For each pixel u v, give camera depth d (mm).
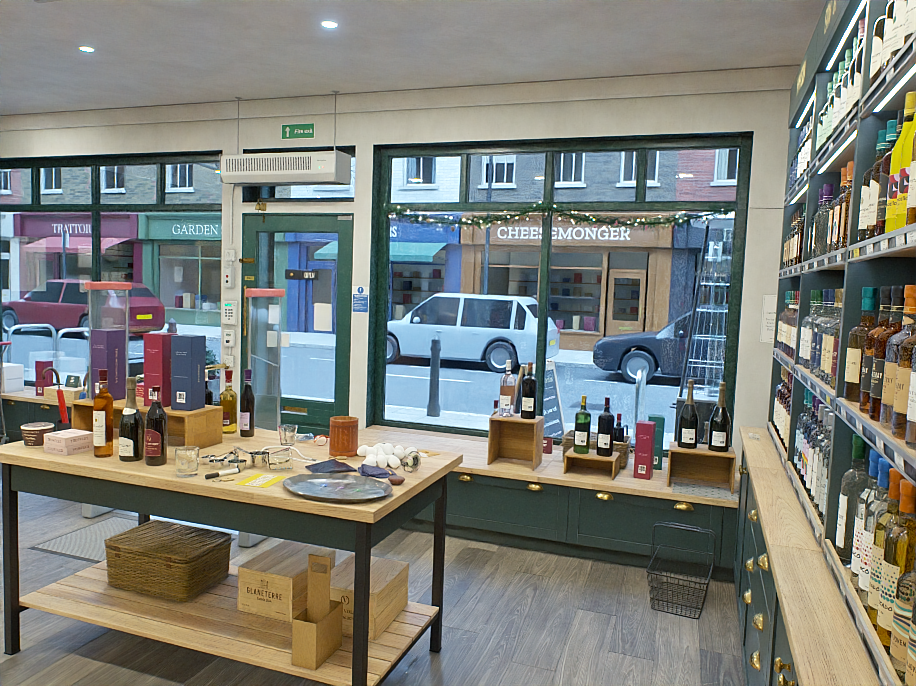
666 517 3930
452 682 2790
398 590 2889
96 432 2707
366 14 3587
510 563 4019
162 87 5126
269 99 5320
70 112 5994
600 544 4058
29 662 2820
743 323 4399
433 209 5186
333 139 5280
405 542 4285
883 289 1587
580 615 3408
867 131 1801
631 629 3285
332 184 5173
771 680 1911
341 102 5180
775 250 4311
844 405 1741
